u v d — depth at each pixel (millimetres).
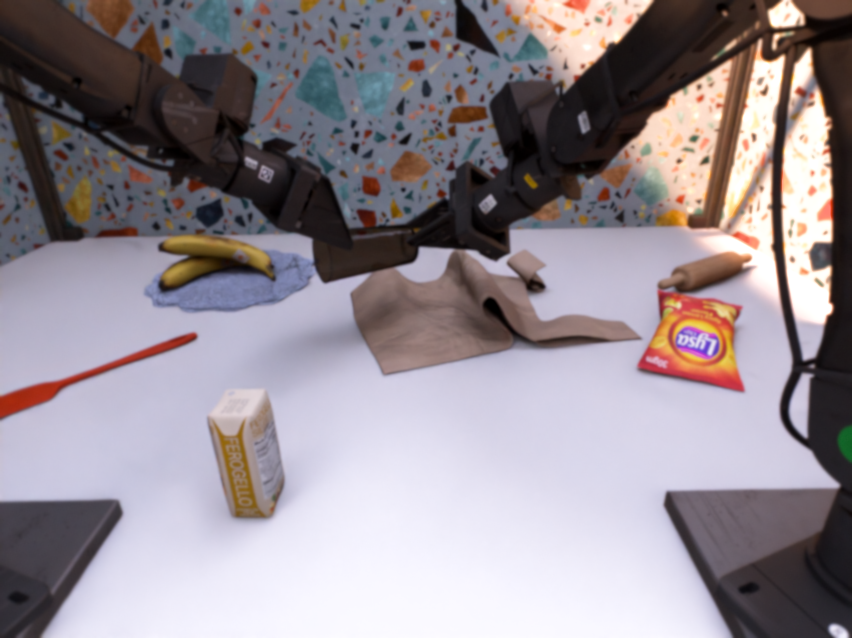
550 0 1008
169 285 882
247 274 958
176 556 415
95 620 368
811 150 879
